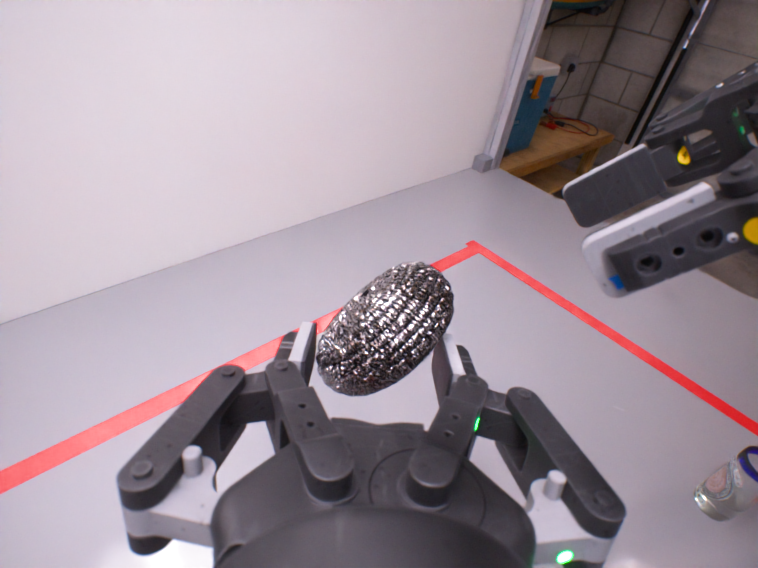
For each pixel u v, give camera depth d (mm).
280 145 704
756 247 111
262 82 623
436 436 126
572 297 767
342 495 108
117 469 439
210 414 132
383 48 736
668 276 122
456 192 1025
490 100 1038
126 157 553
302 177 774
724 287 860
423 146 961
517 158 1922
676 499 493
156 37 501
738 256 2460
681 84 2677
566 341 676
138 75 511
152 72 519
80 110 490
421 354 187
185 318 610
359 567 67
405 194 983
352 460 111
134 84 513
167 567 379
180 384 526
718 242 115
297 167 754
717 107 156
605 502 113
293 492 110
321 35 644
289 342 188
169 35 509
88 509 406
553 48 2493
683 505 488
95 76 482
